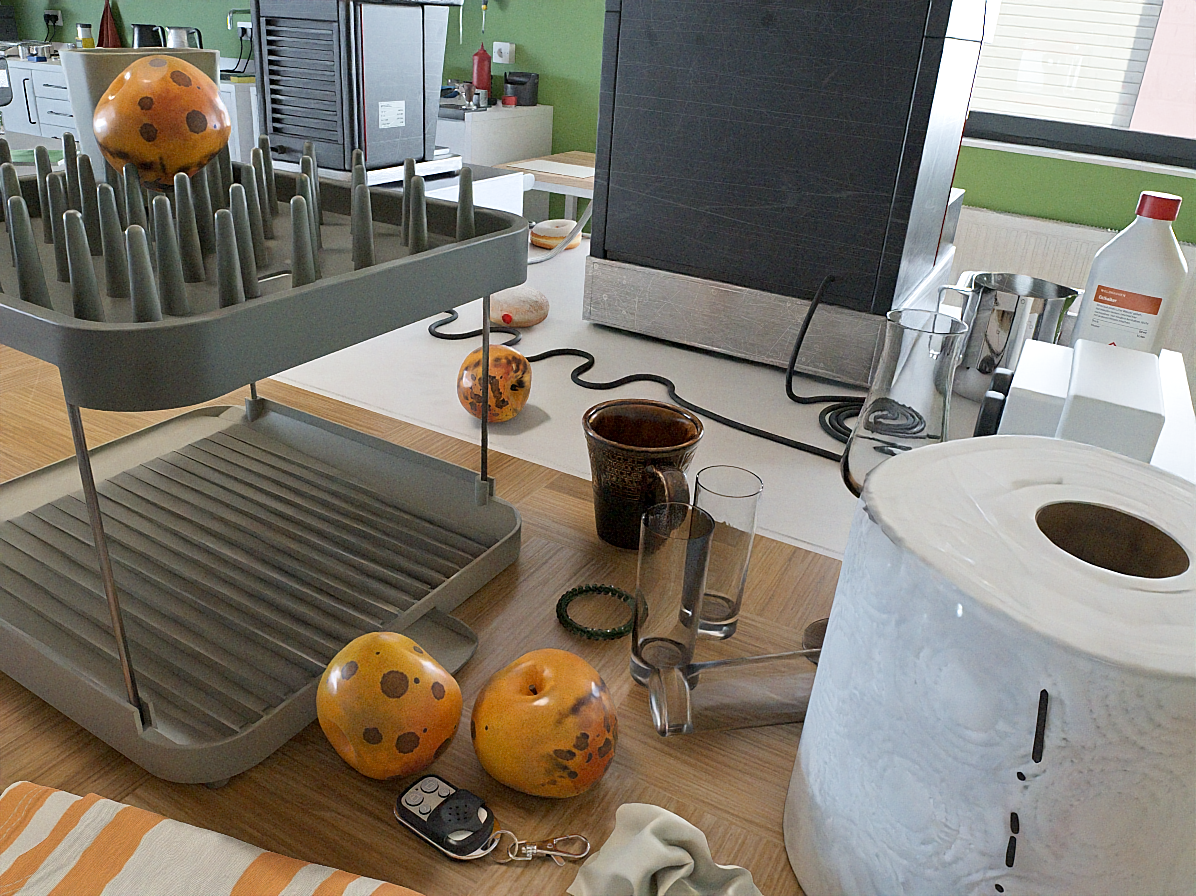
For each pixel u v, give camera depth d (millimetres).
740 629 613
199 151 509
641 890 388
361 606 584
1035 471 406
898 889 363
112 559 603
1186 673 280
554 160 3641
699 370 1062
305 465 738
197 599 566
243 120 4014
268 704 501
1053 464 414
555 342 1117
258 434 786
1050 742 299
